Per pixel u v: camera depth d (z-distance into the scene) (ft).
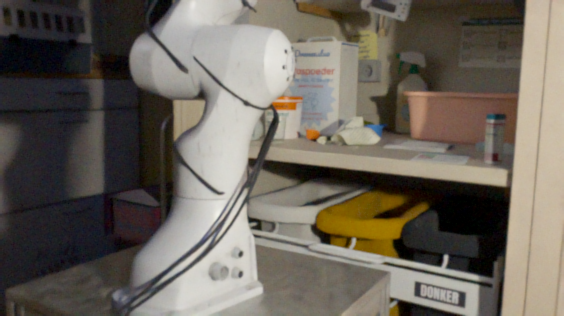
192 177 2.422
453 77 5.435
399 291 3.834
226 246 2.414
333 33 6.120
